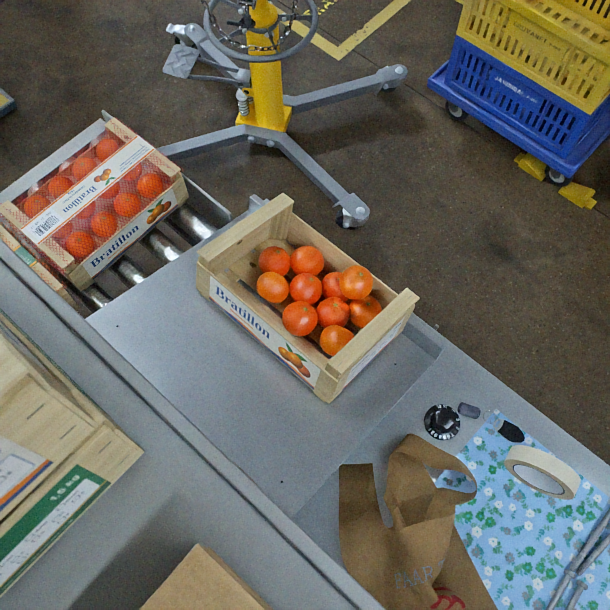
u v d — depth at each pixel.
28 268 0.508
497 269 2.065
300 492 0.885
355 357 0.906
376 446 1.020
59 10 2.554
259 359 0.998
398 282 2.043
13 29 2.508
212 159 2.245
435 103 2.362
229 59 2.447
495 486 0.993
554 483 0.965
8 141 2.274
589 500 0.985
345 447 0.936
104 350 0.478
